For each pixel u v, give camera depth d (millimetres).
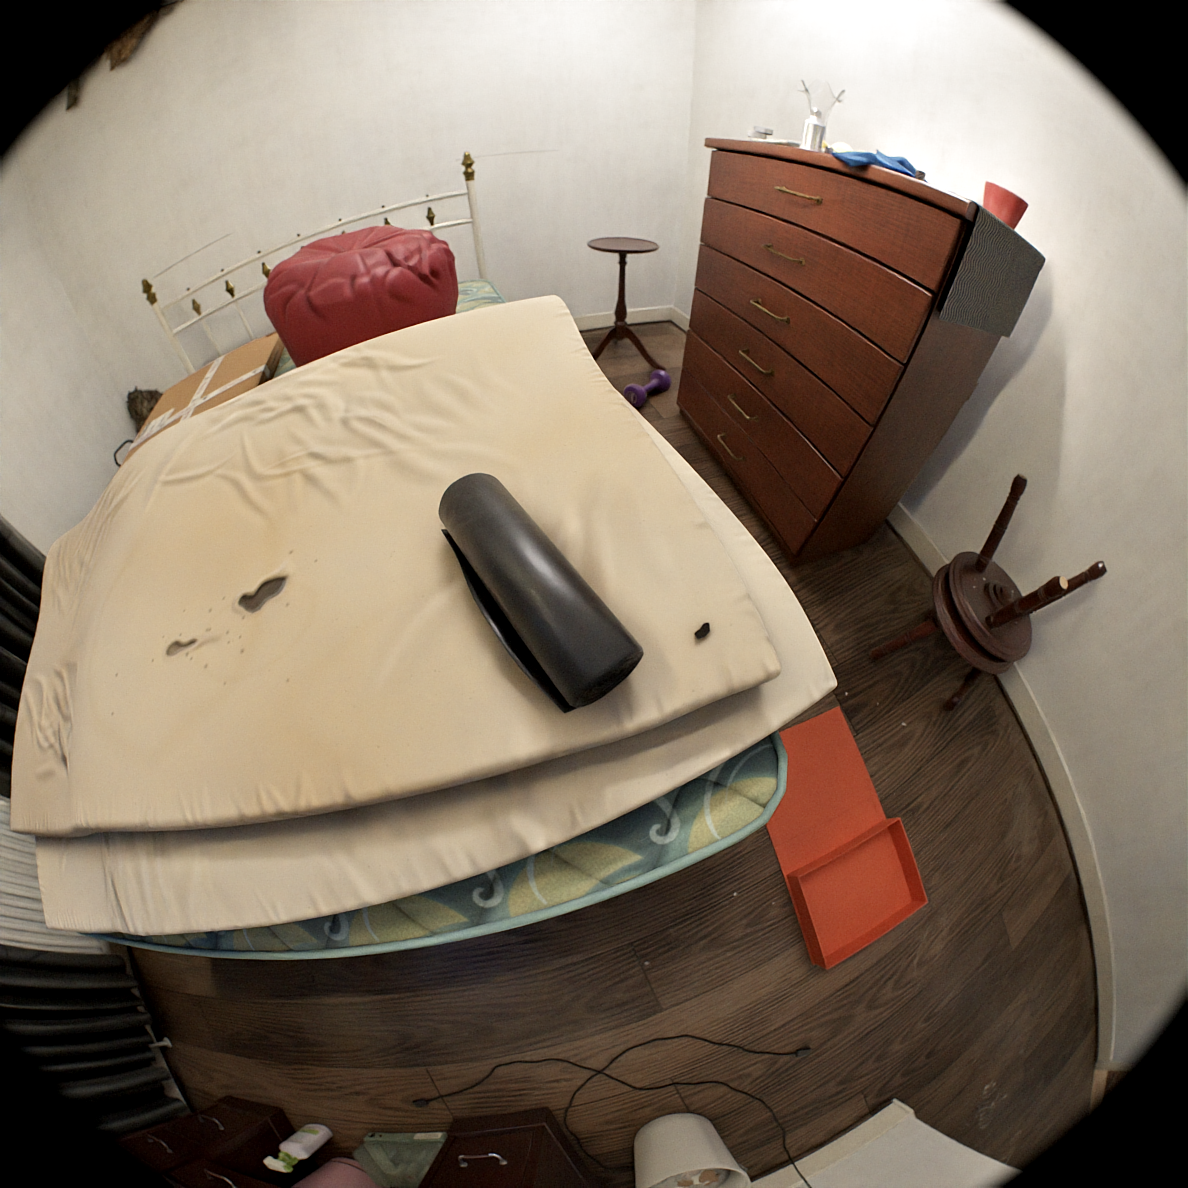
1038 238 363
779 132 839
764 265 814
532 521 370
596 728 333
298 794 284
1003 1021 355
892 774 855
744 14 453
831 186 508
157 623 362
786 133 820
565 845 392
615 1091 488
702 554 407
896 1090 347
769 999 596
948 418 766
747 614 377
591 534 423
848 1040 491
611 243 1358
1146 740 394
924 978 539
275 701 325
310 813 292
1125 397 349
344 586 392
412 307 814
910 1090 329
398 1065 498
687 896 751
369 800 293
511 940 704
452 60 684
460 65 715
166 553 421
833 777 865
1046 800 718
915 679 989
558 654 300
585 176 1327
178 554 423
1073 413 518
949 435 942
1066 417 543
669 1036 568
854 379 721
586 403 549
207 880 264
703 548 411
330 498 463
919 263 444
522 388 572
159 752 282
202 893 256
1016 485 622
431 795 337
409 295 786
